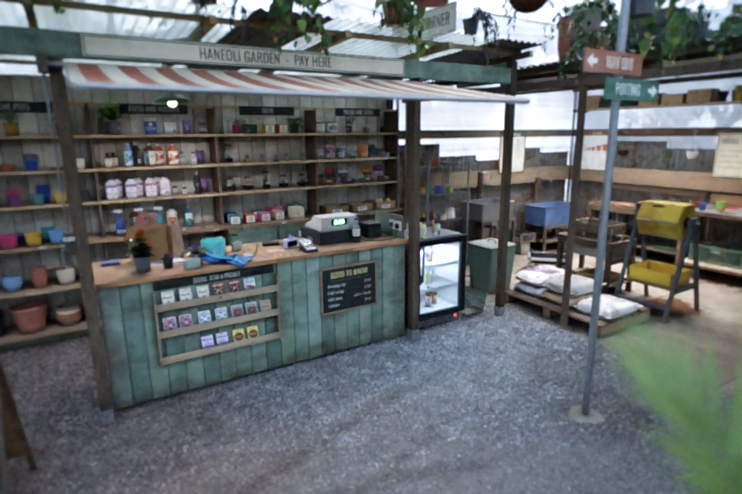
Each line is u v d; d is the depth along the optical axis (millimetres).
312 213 5818
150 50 2900
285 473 2691
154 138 4891
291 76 3230
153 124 4693
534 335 4491
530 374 3763
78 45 2723
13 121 4176
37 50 2633
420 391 3539
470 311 5088
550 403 3366
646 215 4931
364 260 4096
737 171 6228
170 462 2789
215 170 5082
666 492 2527
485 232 7716
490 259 5506
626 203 7379
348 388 3587
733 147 6233
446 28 3890
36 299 4626
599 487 2567
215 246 3657
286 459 2813
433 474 2677
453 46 4039
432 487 2579
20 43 2590
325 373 3819
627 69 2720
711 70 3328
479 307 5225
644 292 5514
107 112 4481
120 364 3239
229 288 3531
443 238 4506
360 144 6127
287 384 3657
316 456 2833
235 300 3574
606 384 3609
